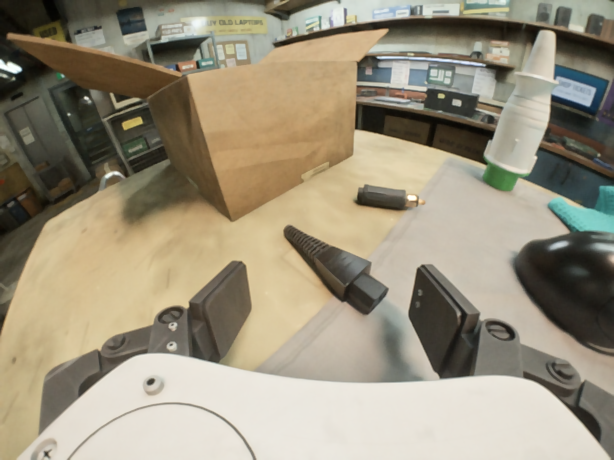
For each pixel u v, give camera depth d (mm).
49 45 51
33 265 165
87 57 74
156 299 130
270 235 173
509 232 141
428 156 278
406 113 2128
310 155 228
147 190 279
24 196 2337
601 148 753
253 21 2302
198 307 64
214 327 69
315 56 267
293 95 175
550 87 108
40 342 94
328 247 136
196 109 125
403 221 169
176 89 137
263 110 162
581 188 759
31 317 110
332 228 173
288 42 2709
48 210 2625
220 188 168
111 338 51
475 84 1417
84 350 95
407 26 1555
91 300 128
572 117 879
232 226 188
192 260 158
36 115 2206
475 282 113
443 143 1827
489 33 1077
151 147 1932
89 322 113
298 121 193
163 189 272
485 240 139
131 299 130
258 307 122
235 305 87
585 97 676
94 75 119
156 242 180
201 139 145
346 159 283
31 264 167
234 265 94
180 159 255
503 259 122
